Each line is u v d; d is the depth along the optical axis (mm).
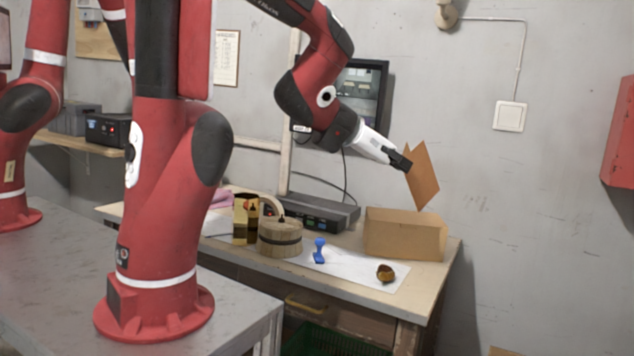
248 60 1599
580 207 1172
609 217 1143
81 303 745
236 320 743
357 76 1334
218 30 1636
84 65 2029
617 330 1171
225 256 1055
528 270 1256
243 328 722
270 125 1596
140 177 652
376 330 920
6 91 995
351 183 1478
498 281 1300
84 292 782
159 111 642
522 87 1195
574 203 1177
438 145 1325
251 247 1090
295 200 1410
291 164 1578
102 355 617
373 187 1443
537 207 1221
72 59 2064
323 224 1248
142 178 652
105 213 1246
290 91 782
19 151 1019
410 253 1115
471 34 1236
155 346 651
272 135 1598
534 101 1186
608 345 1187
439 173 1336
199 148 675
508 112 1211
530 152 1209
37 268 852
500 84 1220
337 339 1459
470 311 1352
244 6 1574
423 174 1004
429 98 1317
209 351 652
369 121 1337
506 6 1184
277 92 796
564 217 1193
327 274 982
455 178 1315
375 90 1313
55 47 1166
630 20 1061
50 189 2120
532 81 1182
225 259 1057
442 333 1405
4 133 973
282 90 788
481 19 1214
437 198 1350
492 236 1290
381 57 1367
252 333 747
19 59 1883
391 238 1109
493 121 1236
